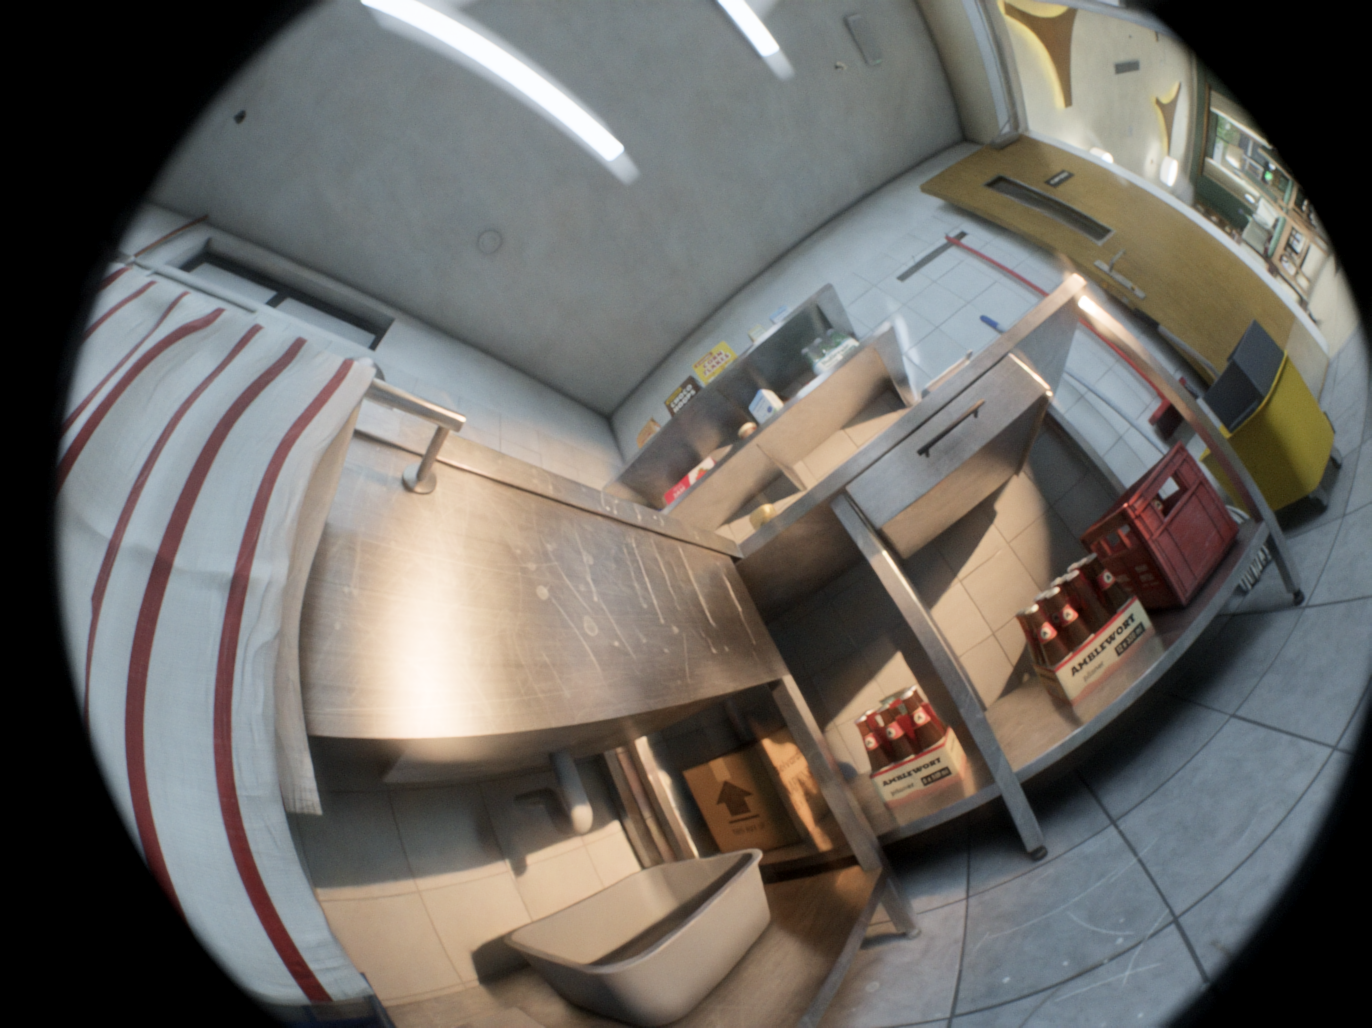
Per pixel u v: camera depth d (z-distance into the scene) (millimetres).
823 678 1210
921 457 635
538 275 1374
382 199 685
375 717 139
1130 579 527
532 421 1569
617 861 643
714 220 1488
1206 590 297
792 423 1243
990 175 970
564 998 204
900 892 394
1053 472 913
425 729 162
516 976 257
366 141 428
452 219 950
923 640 586
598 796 749
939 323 1224
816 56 767
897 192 1449
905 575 1085
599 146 943
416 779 369
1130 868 152
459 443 325
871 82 904
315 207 488
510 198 1012
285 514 92
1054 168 754
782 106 1014
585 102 778
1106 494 790
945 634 1024
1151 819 193
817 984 194
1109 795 333
